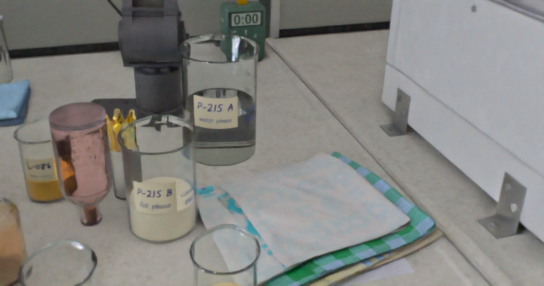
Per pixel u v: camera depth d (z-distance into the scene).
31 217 0.574
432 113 0.688
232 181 0.636
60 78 0.895
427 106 0.697
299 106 0.826
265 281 0.487
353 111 0.815
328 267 0.490
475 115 0.610
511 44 0.545
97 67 0.940
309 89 0.891
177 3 0.705
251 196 0.587
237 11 0.929
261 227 0.545
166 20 0.688
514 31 0.539
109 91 0.855
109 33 1.001
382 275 0.510
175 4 0.690
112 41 1.008
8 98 0.782
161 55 0.701
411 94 0.730
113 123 0.590
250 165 0.675
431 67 0.680
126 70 0.932
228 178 0.649
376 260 0.512
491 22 0.569
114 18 0.993
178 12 0.705
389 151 0.714
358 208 0.570
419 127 0.720
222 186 0.626
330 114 0.798
